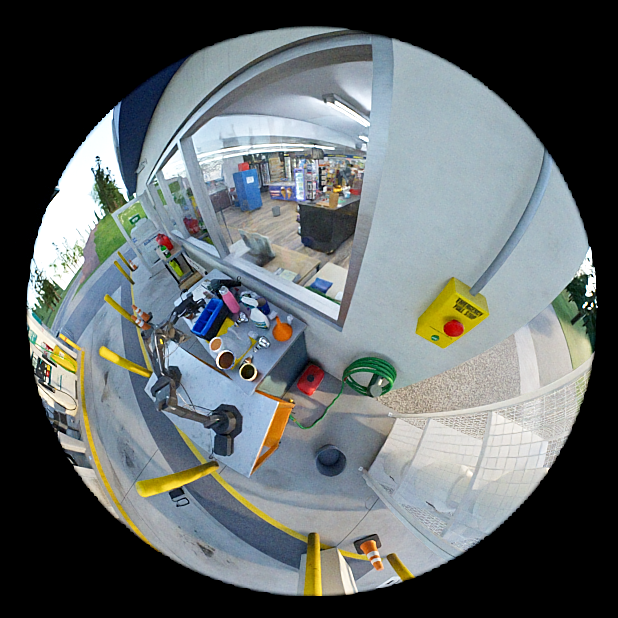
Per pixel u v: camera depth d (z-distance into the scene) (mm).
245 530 495
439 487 308
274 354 832
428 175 183
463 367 1508
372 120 161
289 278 1189
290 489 884
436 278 325
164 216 1777
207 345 854
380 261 404
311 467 1036
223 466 965
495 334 270
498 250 171
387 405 1377
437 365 526
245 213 4939
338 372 1403
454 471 334
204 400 710
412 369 660
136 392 1258
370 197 310
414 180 208
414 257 331
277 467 1026
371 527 535
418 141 143
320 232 2652
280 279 1012
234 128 832
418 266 339
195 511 509
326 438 1216
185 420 616
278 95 521
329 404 1427
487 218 155
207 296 1011
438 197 201
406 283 397
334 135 1898
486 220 159
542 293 112
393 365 742
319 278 1277
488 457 196
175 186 3680
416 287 384
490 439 259
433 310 342
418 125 117
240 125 846
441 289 333
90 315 2144
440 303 313
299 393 1501
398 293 439
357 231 404
